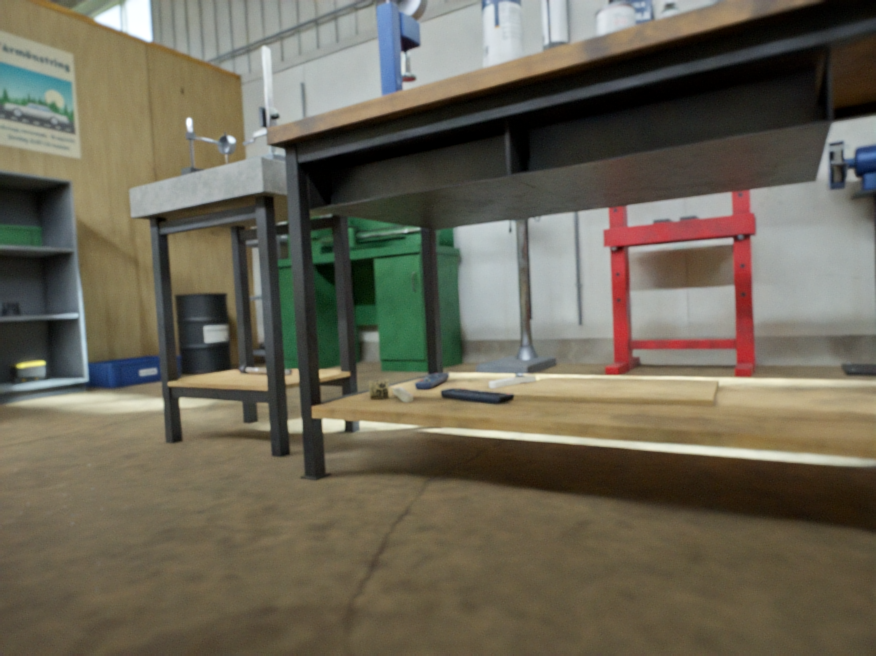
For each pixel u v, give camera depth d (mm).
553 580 903
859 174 2745
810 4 882
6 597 941
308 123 1401
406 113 1287
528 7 3802
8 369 3584
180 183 1844
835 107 1408
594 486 1336
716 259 3331
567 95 1112
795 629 742
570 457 1586
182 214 1968
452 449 1739
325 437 1991
